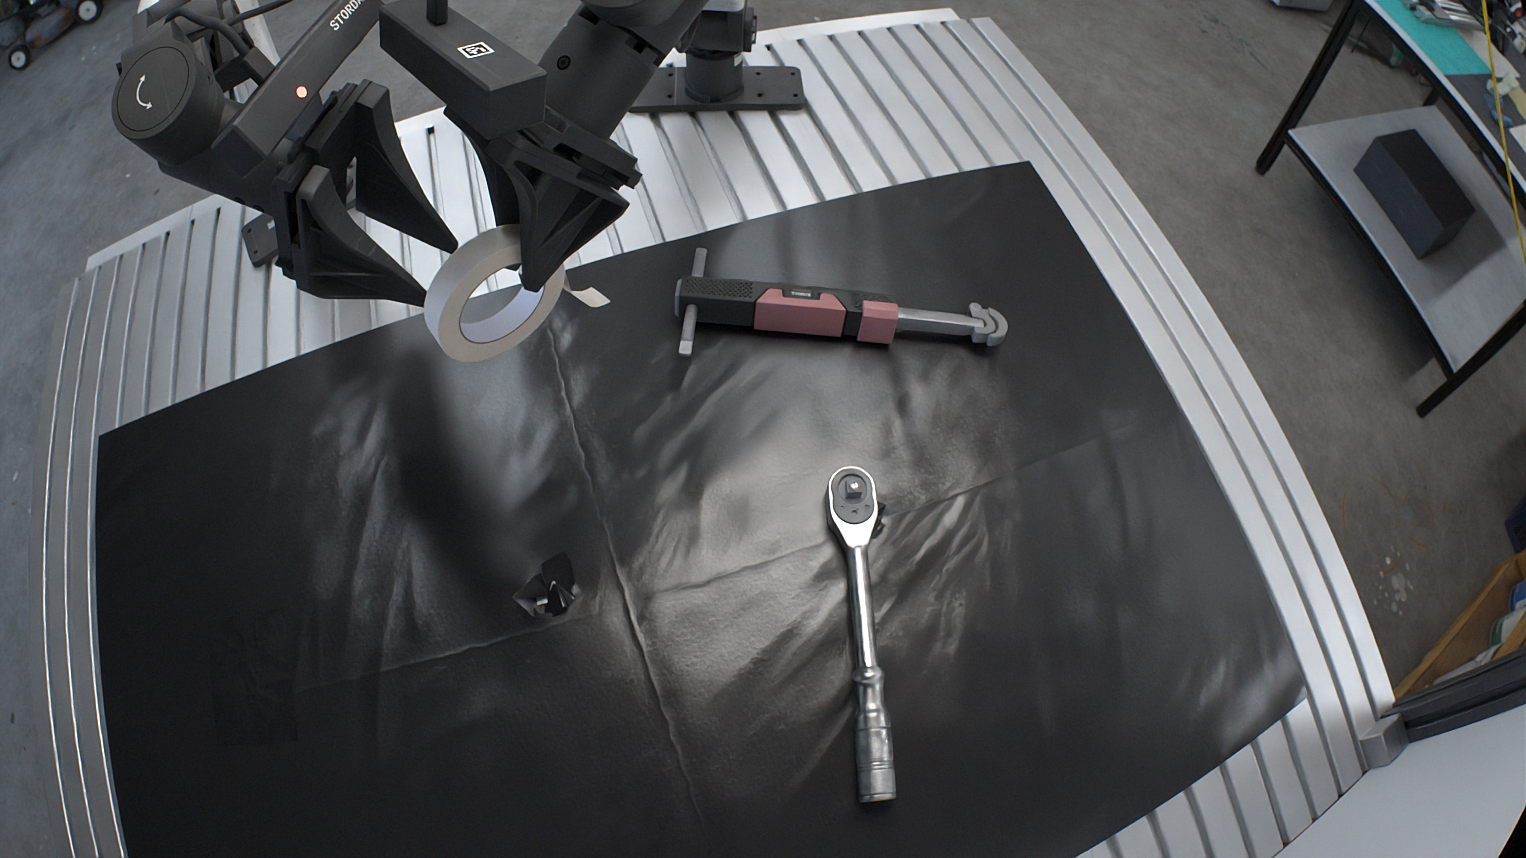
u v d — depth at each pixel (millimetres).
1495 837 227
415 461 640
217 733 514
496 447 648
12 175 2147
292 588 581
